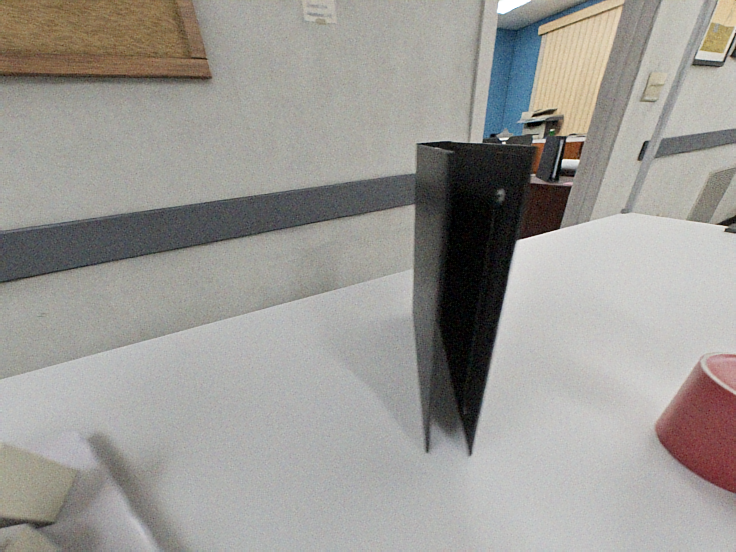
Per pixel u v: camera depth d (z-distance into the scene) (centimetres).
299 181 75.9
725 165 216.0
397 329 48.3
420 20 73.6
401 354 42.6
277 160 71.4
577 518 23.3
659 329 43.4
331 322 51.7
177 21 52.7
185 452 31.0
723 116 179.9
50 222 56.8
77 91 51.5
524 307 51.5
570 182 168.1
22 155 51.6
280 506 25.7
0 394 41.3
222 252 74.1
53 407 38.3
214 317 80.2
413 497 25.5
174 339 50.5
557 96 406.8
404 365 40.5
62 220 57.5
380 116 78.9
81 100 52.2
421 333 30.3
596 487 25.2
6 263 54.9
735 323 43.3
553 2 352.2
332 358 43.0
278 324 52.4
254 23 58.9
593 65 362.0
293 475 28.0
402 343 44.9
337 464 28.7
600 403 32.7
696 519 22.7
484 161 22.6
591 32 354.0
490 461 27.8
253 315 55.9
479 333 24.3
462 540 22.6
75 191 56.7
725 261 61.7
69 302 63.5
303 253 84.8
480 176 23.7
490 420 31.8
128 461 30.6
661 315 46.4
